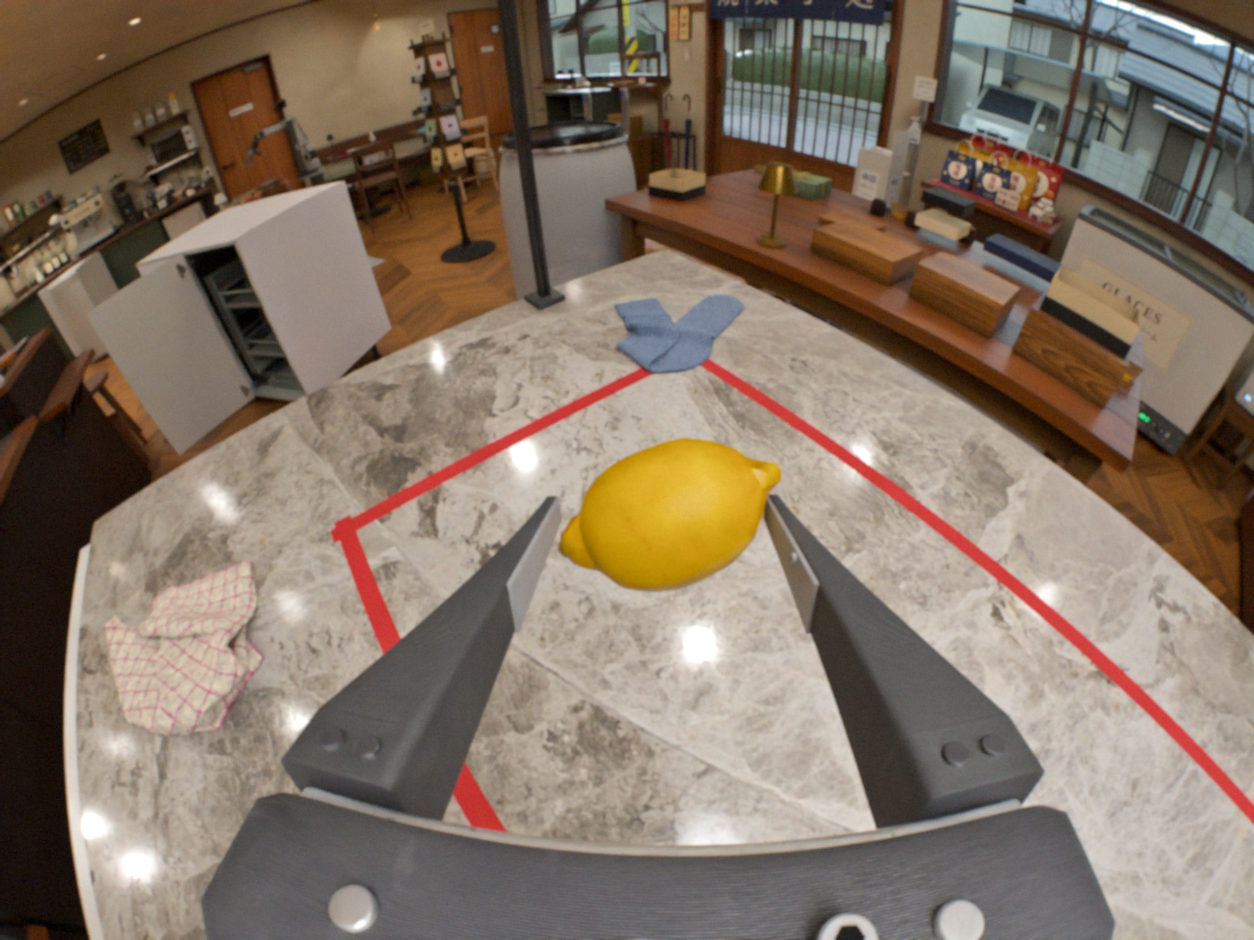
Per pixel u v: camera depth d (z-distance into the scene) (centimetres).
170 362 149.4
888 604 43.4
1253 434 107.1
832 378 69.2
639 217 131.5
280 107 217.5
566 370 73.1
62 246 271.1
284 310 156.8
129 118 256.8
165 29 195.0
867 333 96.9
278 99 357.8
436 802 6.6
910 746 5.7
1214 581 101.8
